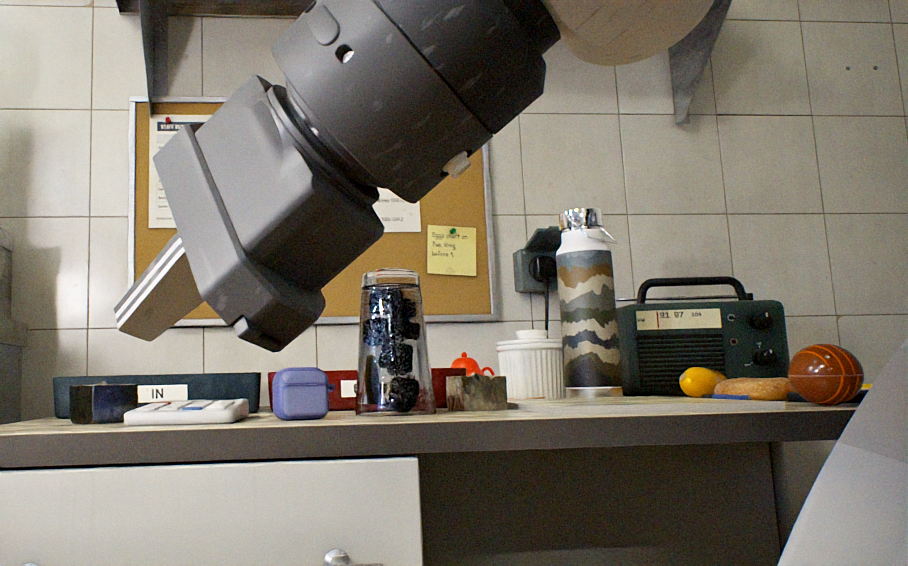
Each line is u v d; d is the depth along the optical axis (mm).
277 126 286
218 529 592
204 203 304
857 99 1484
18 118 1332
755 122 1458
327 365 1318
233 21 1393
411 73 257
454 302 1338
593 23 272
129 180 1313
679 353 1166
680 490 1230
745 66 1473
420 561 602
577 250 1045
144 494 591
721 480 1238
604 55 305
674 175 1427
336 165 291
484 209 1367
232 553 591
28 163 1322
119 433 602
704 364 1163
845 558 404
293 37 279
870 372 1406
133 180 1314
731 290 1404
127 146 1342
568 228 1068
